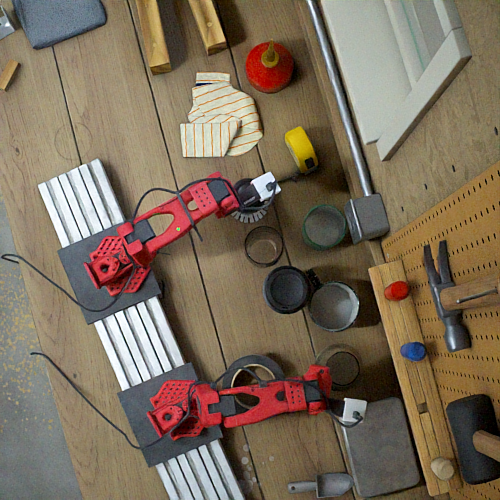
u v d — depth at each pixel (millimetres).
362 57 1539
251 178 1819
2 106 1918
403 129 1323
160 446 1823
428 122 1223
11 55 1926
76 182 1866
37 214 1902
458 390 1361
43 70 1924
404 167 1449
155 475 1865
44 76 1923
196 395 1728
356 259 1897
